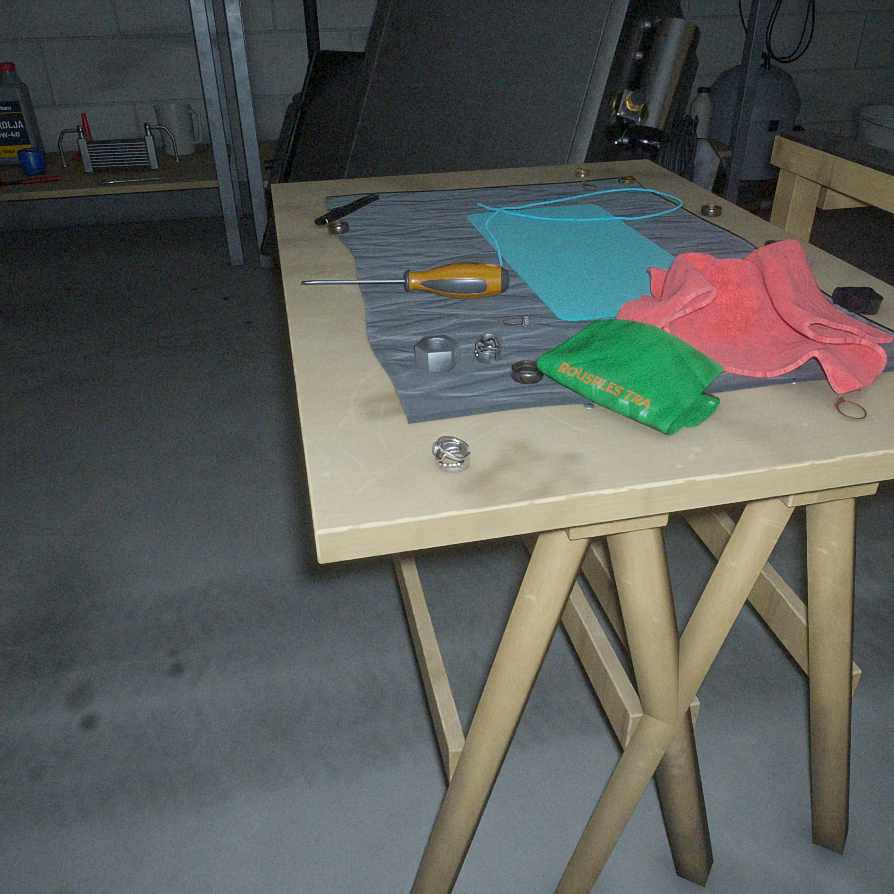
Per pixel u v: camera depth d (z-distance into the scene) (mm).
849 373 567
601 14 1391
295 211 997
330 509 468
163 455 1571
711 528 948
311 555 1307
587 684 1072
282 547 1325
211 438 1624
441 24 1534
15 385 1834
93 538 1352
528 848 879
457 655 1119
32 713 1043
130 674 1097
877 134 3136
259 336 2047
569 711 1035
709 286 600
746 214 961
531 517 477
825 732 755
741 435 531
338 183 1112
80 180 2392
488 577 1256
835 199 1182
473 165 1480
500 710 633
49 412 1724
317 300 745
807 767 960
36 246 2697
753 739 995
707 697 1051
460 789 683
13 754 990
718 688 1063
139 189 2341
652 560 579
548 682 1076
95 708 1049
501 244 865
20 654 1131
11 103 2473
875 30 3147
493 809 919
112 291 2331
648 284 758
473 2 1506
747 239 880
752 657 1108
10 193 2275
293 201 1037
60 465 1546
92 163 2460
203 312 2187
